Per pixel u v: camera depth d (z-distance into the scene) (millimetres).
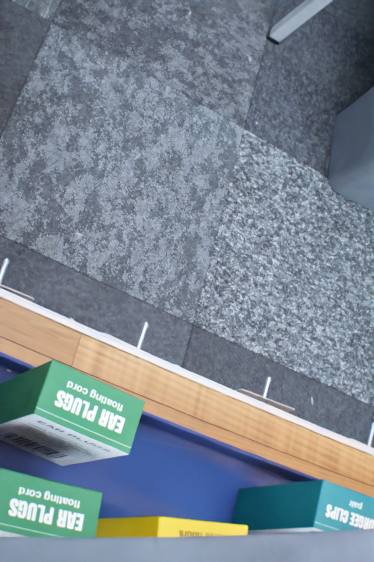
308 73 2141
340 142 2073
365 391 1963
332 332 1956
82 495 470
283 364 1861
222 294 1826
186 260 1801
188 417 637
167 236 1793
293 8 2181
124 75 1844
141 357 630
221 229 1869
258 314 1861
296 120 2073
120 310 1691
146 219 1777
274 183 1982
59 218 1674
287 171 2013
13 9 1741
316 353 1916
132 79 1852
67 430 480
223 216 1881
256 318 1855
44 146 1697
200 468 627
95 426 486
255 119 2005
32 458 564
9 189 1634
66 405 480
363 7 2337
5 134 1659
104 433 487
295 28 2045
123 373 619
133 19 1898
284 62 2107
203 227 1846
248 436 659
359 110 2039
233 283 1848
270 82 2063
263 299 1878
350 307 2004
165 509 604
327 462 692
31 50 1739
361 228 2091
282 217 1967
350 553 56
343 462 700
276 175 1992
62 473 572
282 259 1935
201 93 1941
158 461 611
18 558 57
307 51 2162
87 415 485
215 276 1829
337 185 2047
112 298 1689
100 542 58
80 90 1775
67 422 478
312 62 2160
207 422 644
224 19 2042
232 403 660
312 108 2113
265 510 597
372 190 2022
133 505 592
